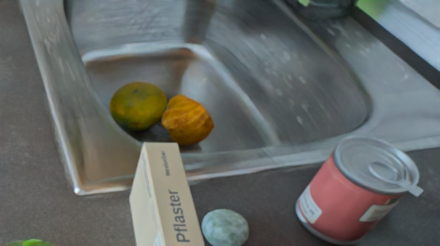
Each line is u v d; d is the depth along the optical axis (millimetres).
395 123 469
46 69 529
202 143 665
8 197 408
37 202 404
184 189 323
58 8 626
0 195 409
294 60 616
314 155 438
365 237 381
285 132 641
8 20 607
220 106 718
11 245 361
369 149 355
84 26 746
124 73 773
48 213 396
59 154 443
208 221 369
